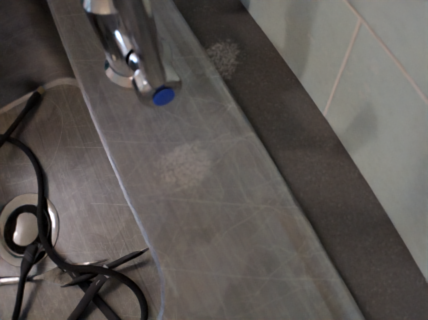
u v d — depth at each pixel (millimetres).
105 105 273
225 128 266
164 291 236
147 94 210
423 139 176
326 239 246
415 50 151
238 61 286
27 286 405
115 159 261
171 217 249
